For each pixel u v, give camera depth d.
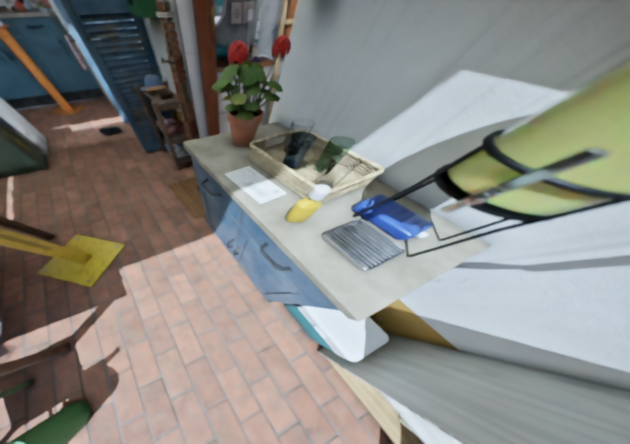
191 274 1.152
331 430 0.759
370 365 0.653
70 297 1.067
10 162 1.569
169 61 0.960
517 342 0.421
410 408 0.449
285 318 1.005
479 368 0.474
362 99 0.414
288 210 0.417
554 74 0.231
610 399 0.320
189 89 1.125
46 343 0.935
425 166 0.386
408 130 0.377
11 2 1.971
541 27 0.223
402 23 0.309
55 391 0.830
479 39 0.260
